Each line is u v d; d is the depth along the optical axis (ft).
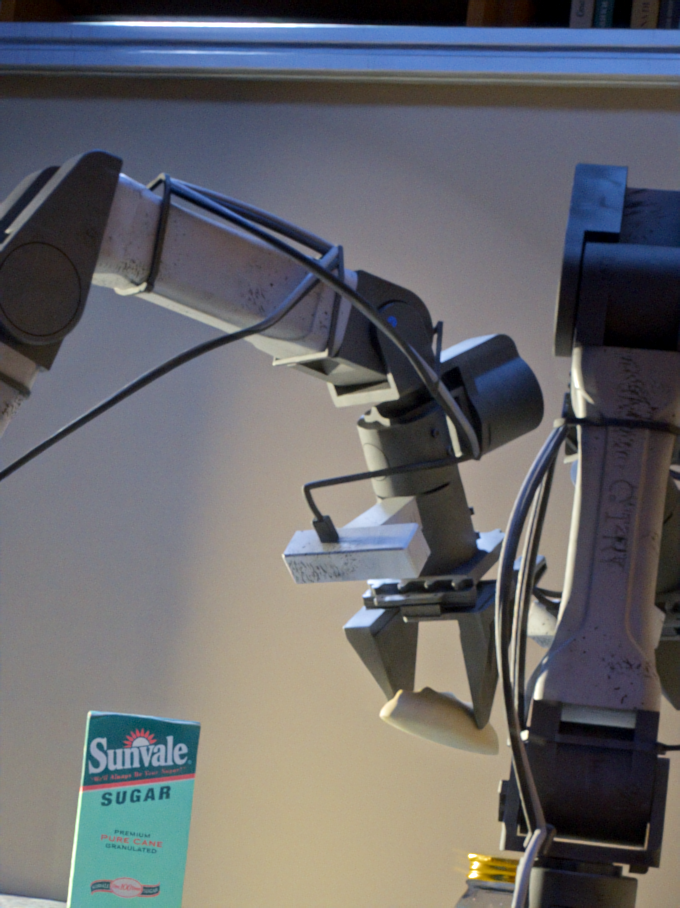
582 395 4.349
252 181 7.492
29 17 9.389
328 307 5.075
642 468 4.296
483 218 7.258
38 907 7.262
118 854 6.430
